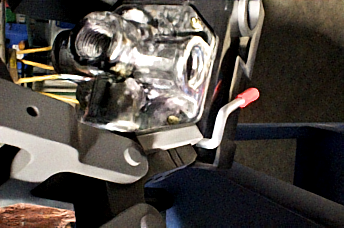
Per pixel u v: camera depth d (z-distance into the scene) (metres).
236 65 0.163
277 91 1.624
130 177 0.094
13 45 4.088
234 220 0.361
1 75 0.084
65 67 0.144
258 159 1.750
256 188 0.278
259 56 1.737
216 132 0.140
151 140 0.110
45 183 0.098
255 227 0.330
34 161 0.080
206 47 0.136
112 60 0.119
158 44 0.127
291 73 1.544
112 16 0.121
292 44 1.537
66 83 5.589
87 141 0.090
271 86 1.660
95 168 0.087
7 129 0.069
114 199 0.093
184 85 0.124
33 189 0.094
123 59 0.122
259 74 1.738
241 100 0.154
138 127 0.135
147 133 0.111
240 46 0.164
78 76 0.145
